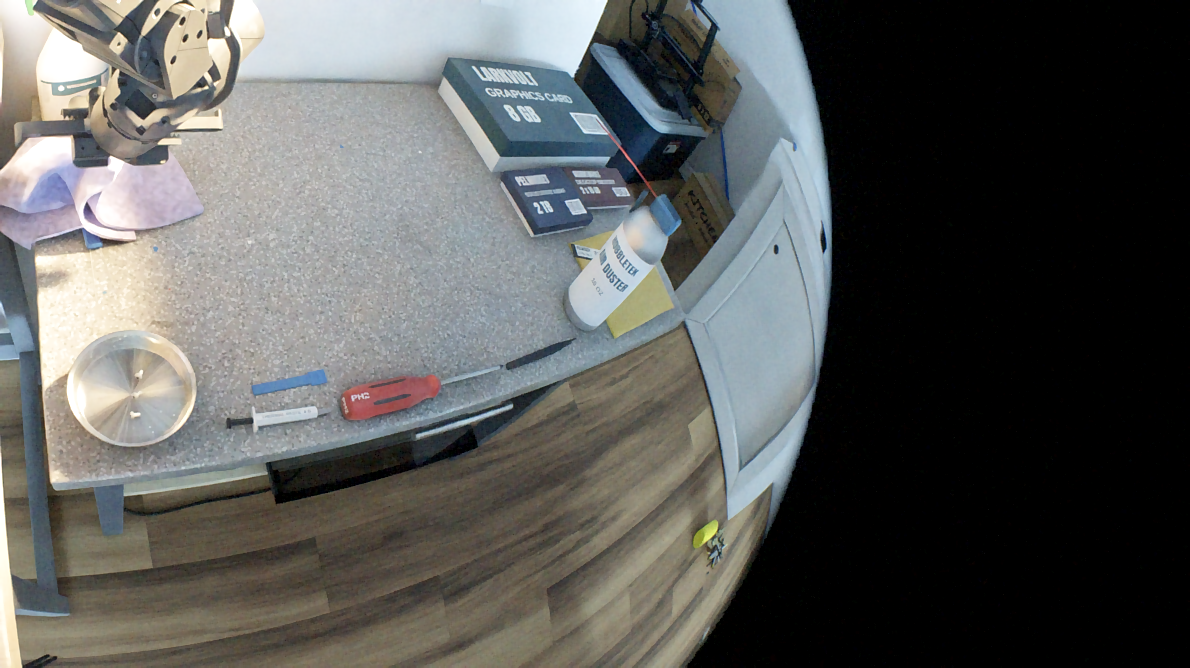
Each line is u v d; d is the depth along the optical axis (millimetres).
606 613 820
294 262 584
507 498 1089
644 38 1659
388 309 552
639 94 1549
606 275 475
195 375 507
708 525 815
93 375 491
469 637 884
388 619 942
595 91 1765
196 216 616
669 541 891
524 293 566
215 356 519
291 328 537
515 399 924
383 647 901
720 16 1288
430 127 729
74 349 519
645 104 1515
